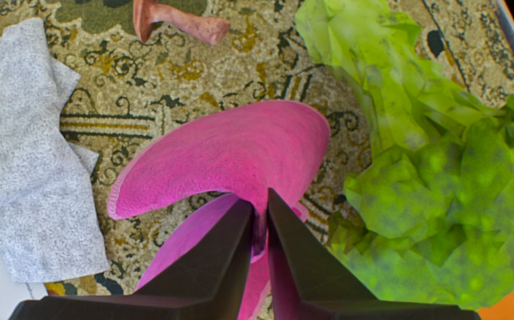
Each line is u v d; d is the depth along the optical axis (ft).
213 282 0.250
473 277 0.269
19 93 0.809
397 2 0.567
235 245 0.288
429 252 0.328
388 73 0.425
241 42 0.701
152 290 0.254
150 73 0.768
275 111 0.554
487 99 0.516
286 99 0.690
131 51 0.774
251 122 0.481
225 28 0.638
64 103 0.832
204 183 0.374
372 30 0.442
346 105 0.650
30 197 0.843
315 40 0.554
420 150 0.324
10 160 0.752
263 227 0.350
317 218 0.701
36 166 0.750
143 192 0.441
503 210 0.221
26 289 0.926
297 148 0.472
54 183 0.814
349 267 0.437
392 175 0.341
